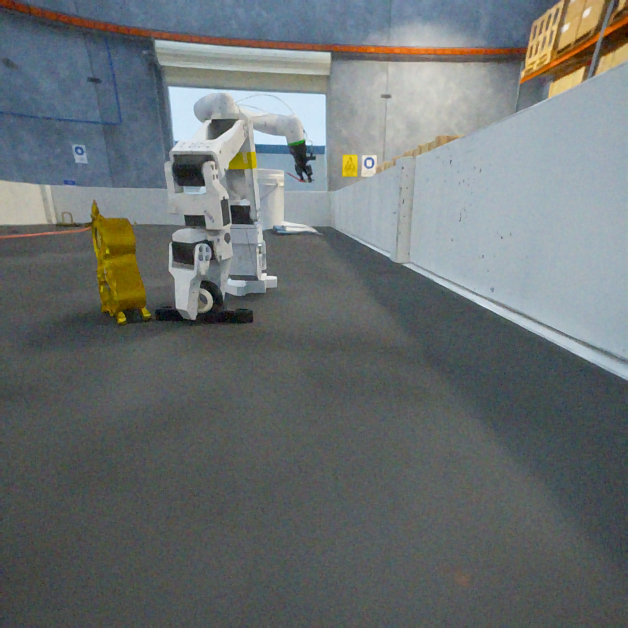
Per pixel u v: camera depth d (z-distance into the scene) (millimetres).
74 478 221
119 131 12003
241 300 632
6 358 392
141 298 504
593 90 414
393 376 347
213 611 150
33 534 187
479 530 185
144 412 288
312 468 226
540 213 490
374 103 12595
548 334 464
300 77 12120
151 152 12227
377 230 1449
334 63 12193
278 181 2632
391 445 247
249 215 625
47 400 308
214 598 154
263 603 152
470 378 344
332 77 12279
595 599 159
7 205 2595
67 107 11736
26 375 353
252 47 11852
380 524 187
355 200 1979
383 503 200
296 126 2292
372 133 12805
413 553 173
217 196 457
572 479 221
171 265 483
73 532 186
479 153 648
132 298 498
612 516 197
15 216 2652
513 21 12520
